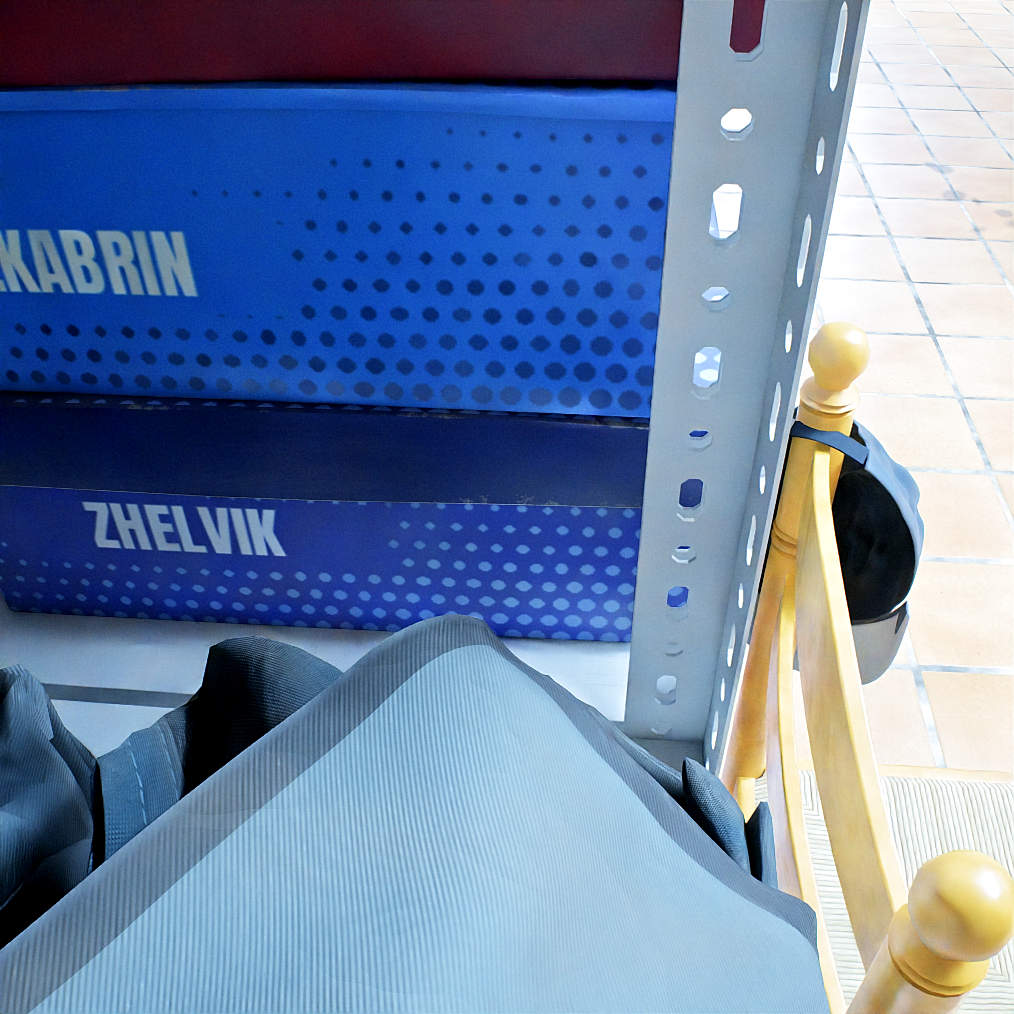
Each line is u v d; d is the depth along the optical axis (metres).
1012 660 1.628
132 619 0.475
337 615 0.459
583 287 0.341
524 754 0.251
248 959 0.197
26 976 0.187
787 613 0.752
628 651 0.454
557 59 0.291
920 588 1.756
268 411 0.382
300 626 0.467
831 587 0.554
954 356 2.309
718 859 0.285
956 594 1.742
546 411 0.374
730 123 3.426
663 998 0.232
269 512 0.419
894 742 1.515
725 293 0.441
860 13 0.198
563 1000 0.212
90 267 0.352
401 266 0.340
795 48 0.235
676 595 0.434
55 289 0.360
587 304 0.345
